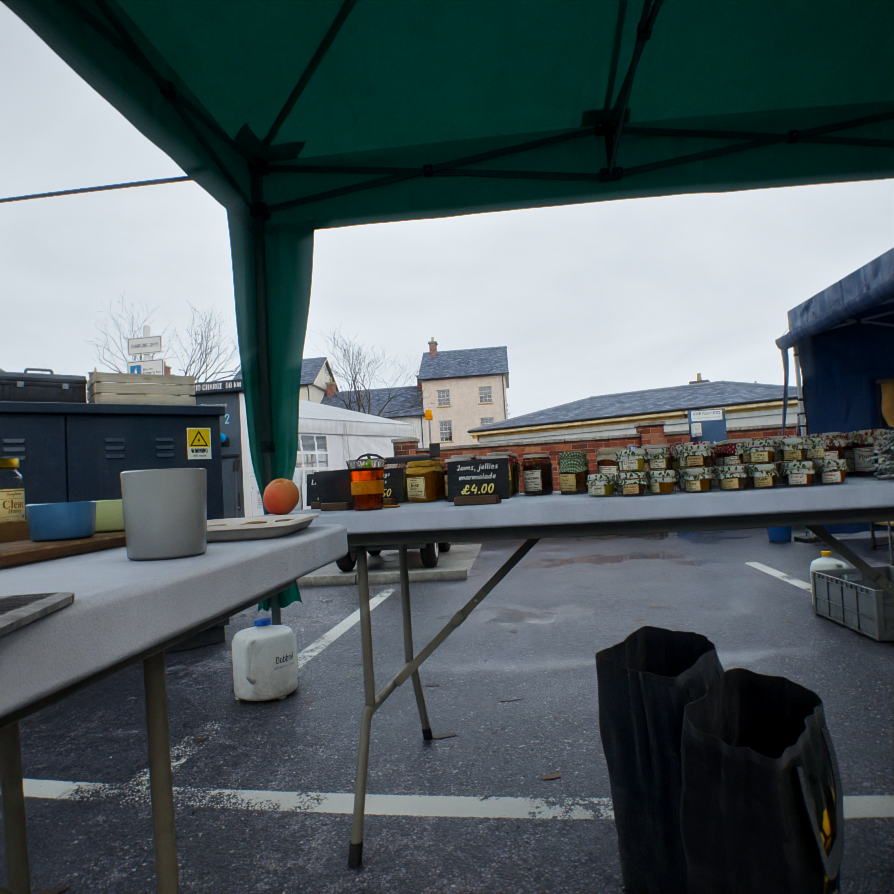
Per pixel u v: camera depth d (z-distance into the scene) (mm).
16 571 499
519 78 2395
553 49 2277
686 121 2621
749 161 2587
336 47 2301
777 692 1084
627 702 1146
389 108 2532
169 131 2081
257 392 2715
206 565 488
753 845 829
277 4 2002
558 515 1221
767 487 1232
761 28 2212
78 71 1623
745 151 2588
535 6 2124
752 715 1108
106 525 763
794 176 2558
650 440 9127
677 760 1087
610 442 9237
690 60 2334
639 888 1156
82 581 415
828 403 6121
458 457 1733
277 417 2742
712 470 1360
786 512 1143
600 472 1579
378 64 2352
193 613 456
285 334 2767
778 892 807
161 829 723
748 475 1208
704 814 880
